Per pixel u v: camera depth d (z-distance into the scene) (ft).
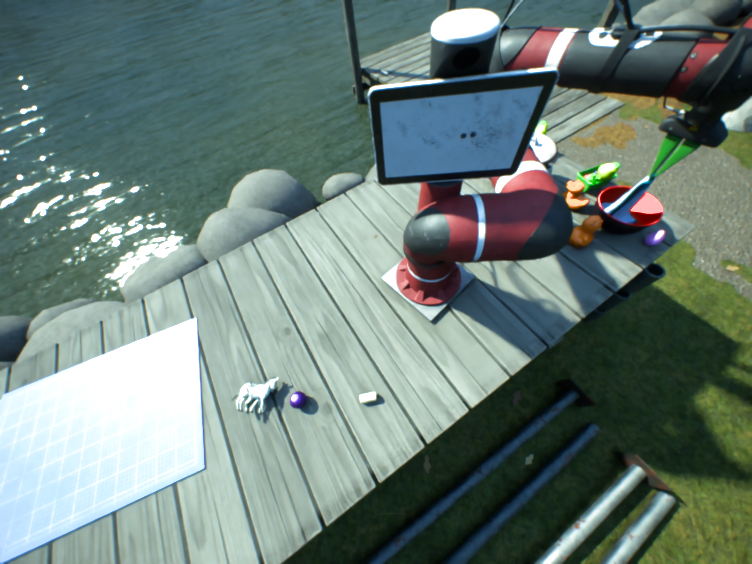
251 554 1.828
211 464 2.127
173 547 1.886
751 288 4.161
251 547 1.846
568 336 4.066
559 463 3.174
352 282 2.869
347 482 1.977
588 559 2.861
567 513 3.061
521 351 2.331
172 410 2.356
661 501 2.942
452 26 0.989
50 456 2.261
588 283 2.595
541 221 1.512
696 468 3.149
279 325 2.691
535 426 3.313
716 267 4.393
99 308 4.893
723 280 4.270
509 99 1.185
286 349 2.554
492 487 3.245
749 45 1.259
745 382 3.539
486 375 2.262
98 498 2.071
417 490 3.301
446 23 1.009
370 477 1.980
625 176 5.618
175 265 4.686
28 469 2.227
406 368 2.356
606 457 3.284
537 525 3.035
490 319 2.506
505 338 2.402
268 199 6.034
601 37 1.547
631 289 2.928
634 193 2.674
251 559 1.815
